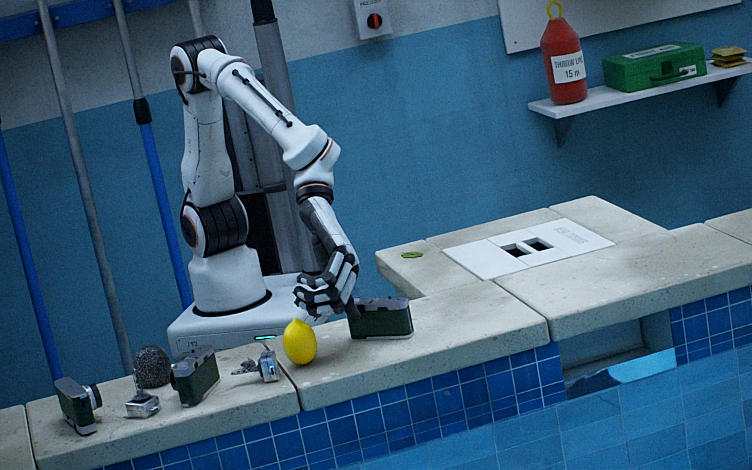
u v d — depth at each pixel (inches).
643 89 176.81
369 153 178.00
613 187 187.13
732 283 107.90
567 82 175.13
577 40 174.70
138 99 163.08
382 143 178.15
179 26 169.00
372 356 103.83
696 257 110.80
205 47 117.50
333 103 175.58
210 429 99.89
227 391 102.55
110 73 168.10
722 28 186.51
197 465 101.03
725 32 186.74
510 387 105.84
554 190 185.13
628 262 112.75
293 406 101.07
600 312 105.56
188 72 116.53
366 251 180.47
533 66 181.01
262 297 126.46
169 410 101.06
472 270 118.29
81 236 171.16
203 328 123.66
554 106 176.83
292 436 102.36
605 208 127.65
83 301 172.81
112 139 169.75
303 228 128.22
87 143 169.09
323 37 173.60
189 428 99.50
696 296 107.33
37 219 169.41
